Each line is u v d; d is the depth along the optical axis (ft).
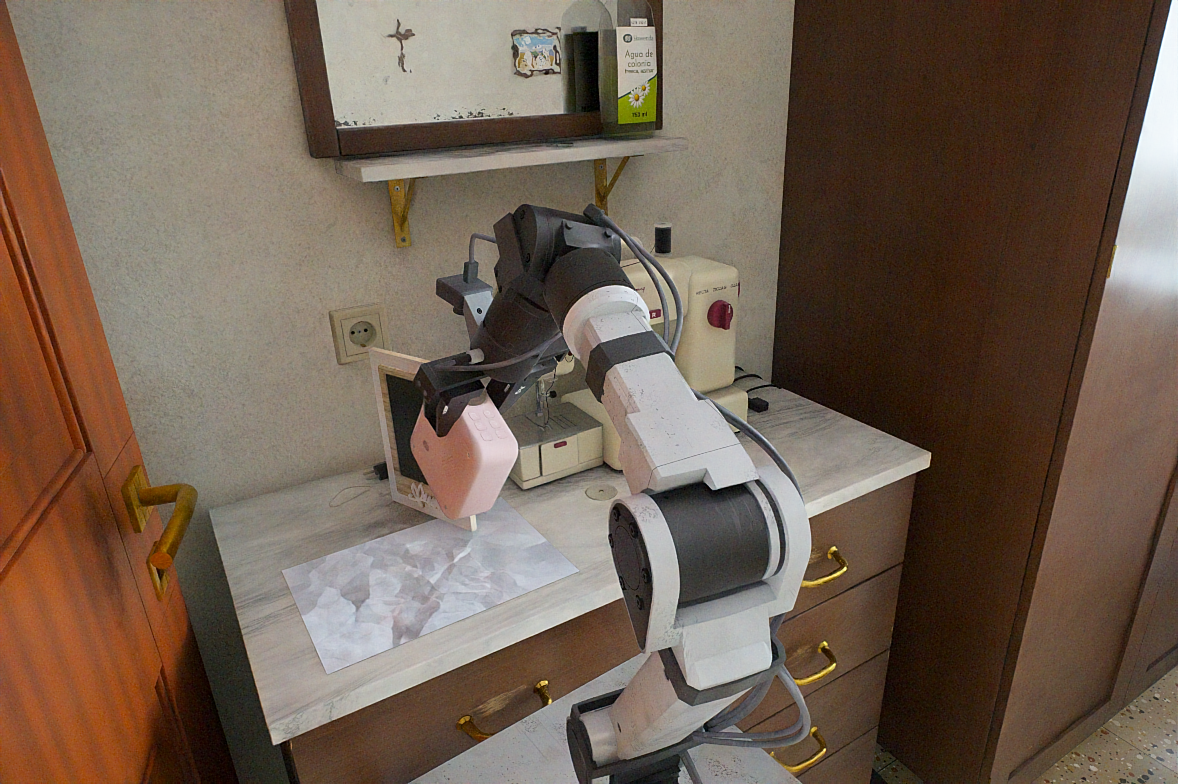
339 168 3.297
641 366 1.485
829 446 3.868
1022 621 4.041
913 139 3.928
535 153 3.383
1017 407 3.780
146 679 2.345
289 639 2.666
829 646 3.916
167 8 2.880
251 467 3.599
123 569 2.291
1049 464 3.715
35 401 1.924
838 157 4.360
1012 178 3.540
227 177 3.163
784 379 5.170
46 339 2.035
